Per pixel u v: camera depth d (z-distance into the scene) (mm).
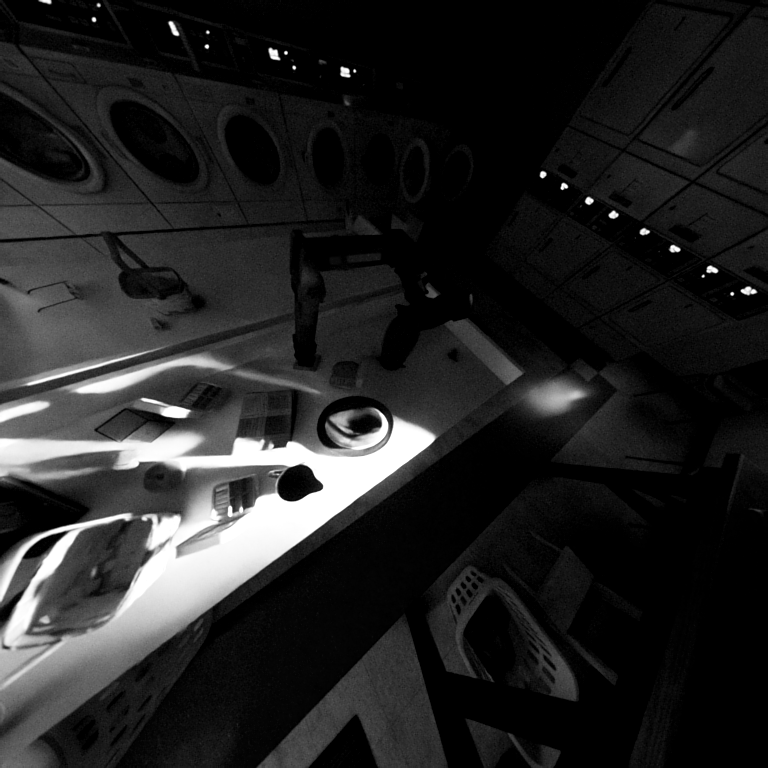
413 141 1909
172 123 1287
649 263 1779
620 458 1721
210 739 750
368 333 820
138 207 1541
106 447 486
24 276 657
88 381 480
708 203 1435
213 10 1408
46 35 1081
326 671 877
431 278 519
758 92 1150
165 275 674
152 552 352
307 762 765
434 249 448
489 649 919
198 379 604
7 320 582
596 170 1767
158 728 741
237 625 892
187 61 1357
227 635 874
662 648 502
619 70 1463
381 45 1882
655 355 2360
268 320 674
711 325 1669
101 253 1663
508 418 1701
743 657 467
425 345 848
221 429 552
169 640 712
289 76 1615
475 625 987
